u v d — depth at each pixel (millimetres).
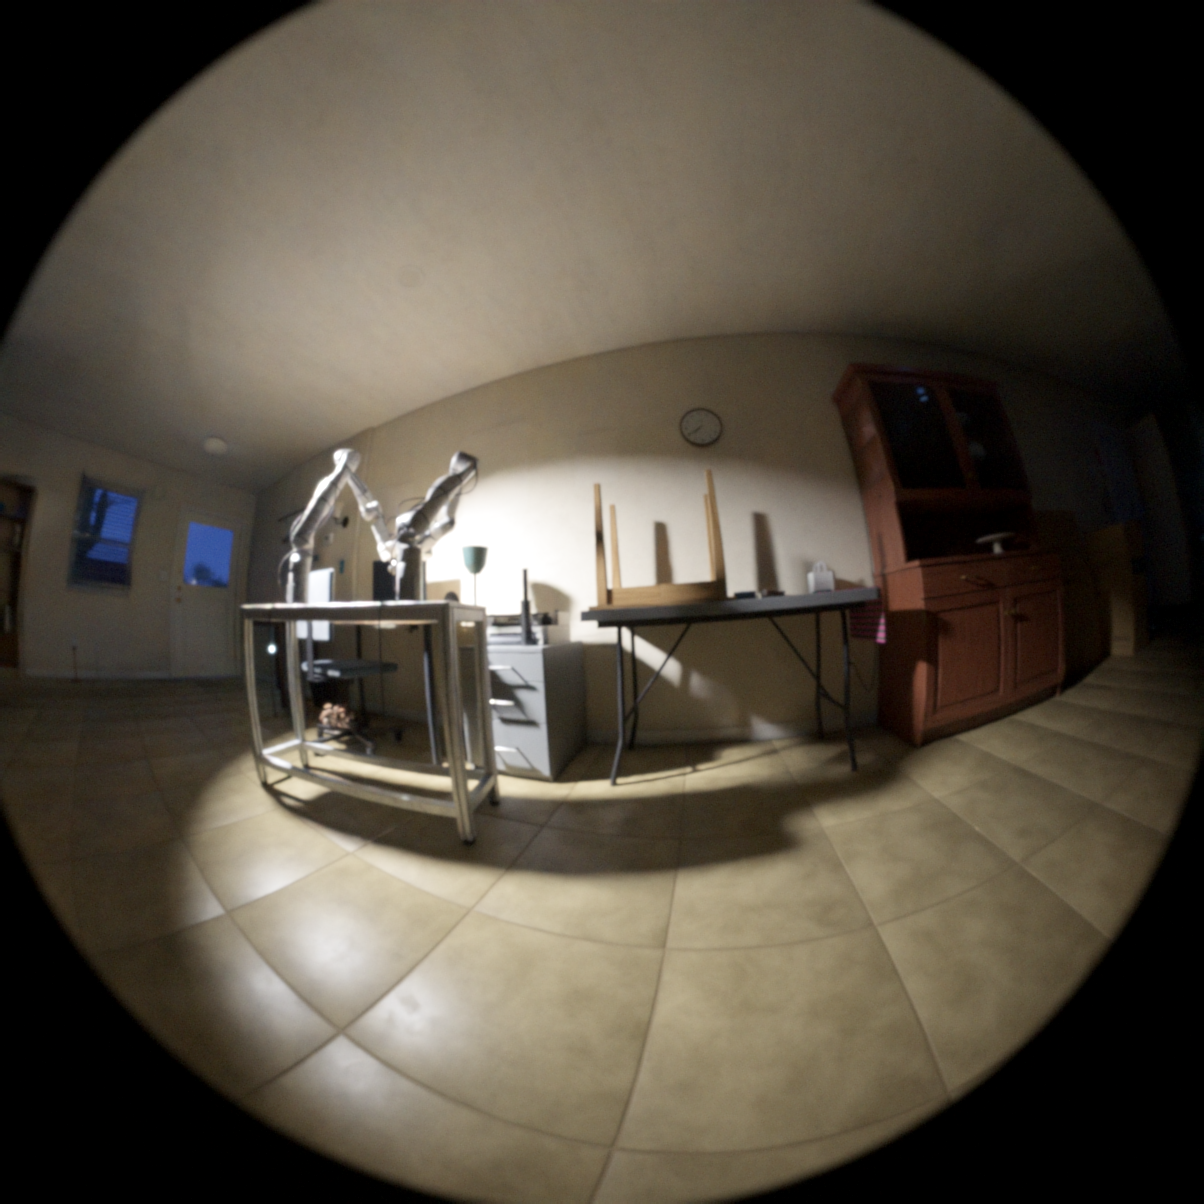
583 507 2056
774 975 312
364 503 1481
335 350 1676
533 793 1253
